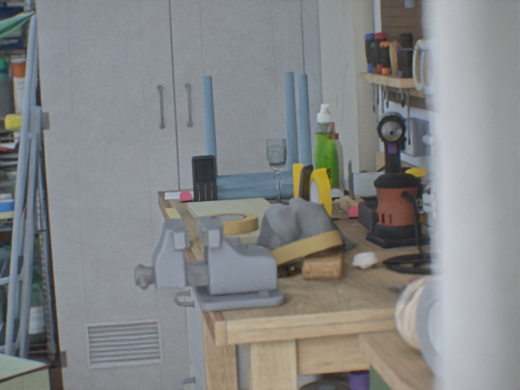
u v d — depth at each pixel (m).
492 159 0.486
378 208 2.347
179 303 2.980
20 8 5.492
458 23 0.518
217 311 1.879
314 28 4.126
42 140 5.481
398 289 1.918
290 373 1.867
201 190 2.957
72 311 4.158
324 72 3.797
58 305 4.150
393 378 1.569
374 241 2.351
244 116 4.139
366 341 1.734
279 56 4.125
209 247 1.880
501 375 0.490
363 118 3.370
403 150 2.948
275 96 4.142
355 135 3.407
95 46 4.050
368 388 1.973
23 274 4.237
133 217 4.140
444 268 0.567
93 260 4.144
